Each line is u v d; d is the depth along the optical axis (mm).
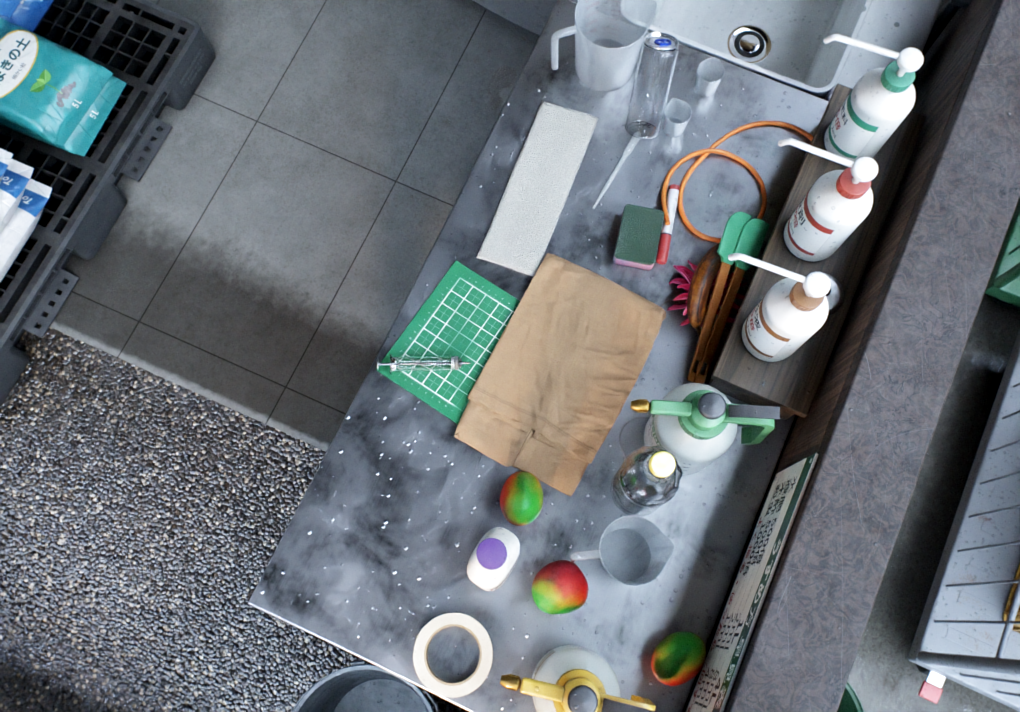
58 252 2371
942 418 2399
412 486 1508
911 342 1309
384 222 2536
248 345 2448
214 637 2266
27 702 2232
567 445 1515
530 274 1594
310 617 1458
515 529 1491
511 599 1464
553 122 1665
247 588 2295
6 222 2253
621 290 1570
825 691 1195
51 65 2322
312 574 1474
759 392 1445
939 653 1978
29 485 2359
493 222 1617
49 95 2304
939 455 2375
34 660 2255
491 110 2621
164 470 2367
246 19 2692
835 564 1234
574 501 1502
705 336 1542
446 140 2598
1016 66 1416
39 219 2422
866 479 1261
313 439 2386
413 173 2573
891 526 1246
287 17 2694
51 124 2311
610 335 1562
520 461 1511
